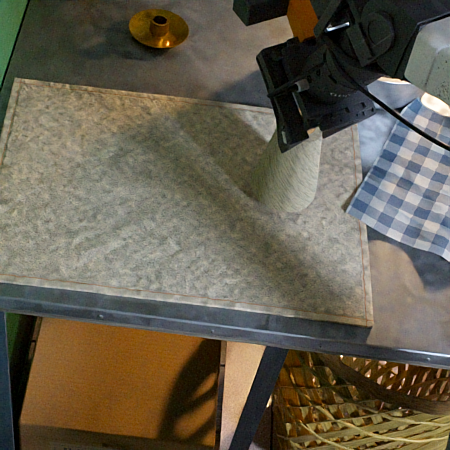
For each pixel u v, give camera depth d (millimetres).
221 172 1085
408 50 737
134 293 956
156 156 1085
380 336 974
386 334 977
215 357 1414
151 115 1128
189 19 1268
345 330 972
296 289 992
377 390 1221
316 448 1505
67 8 1242
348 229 1058
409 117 1203
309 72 860
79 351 1384
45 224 995
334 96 881
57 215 1006
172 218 1028
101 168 1060
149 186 1053
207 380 1386
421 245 1059
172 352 1408
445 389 1632
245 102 1177
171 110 1139
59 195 1024
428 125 1200
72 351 1382
